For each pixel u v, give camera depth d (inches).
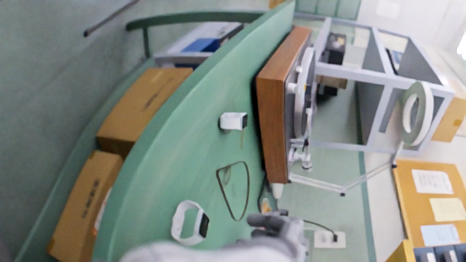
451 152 58.18
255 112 18.16
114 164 10.75
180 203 6.92
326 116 52.69
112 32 10.22
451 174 50.74
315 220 33.74
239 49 11.90
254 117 18.07
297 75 21.63
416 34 125.71
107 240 2.33
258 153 20.70
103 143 10.90
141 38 18.50
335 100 58.58
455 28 126.12
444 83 42.99
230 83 11.72
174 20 17.57
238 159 14.98
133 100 15.21
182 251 2.66
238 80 12.95
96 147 9.96
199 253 3.05
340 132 50.25
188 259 2.62
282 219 6.86
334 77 37.53
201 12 18.73
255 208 20.34
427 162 50.77
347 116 55.22
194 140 8.32
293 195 35.44
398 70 70.84
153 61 20.42
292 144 25.28
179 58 24.14
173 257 2.38
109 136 11.10
